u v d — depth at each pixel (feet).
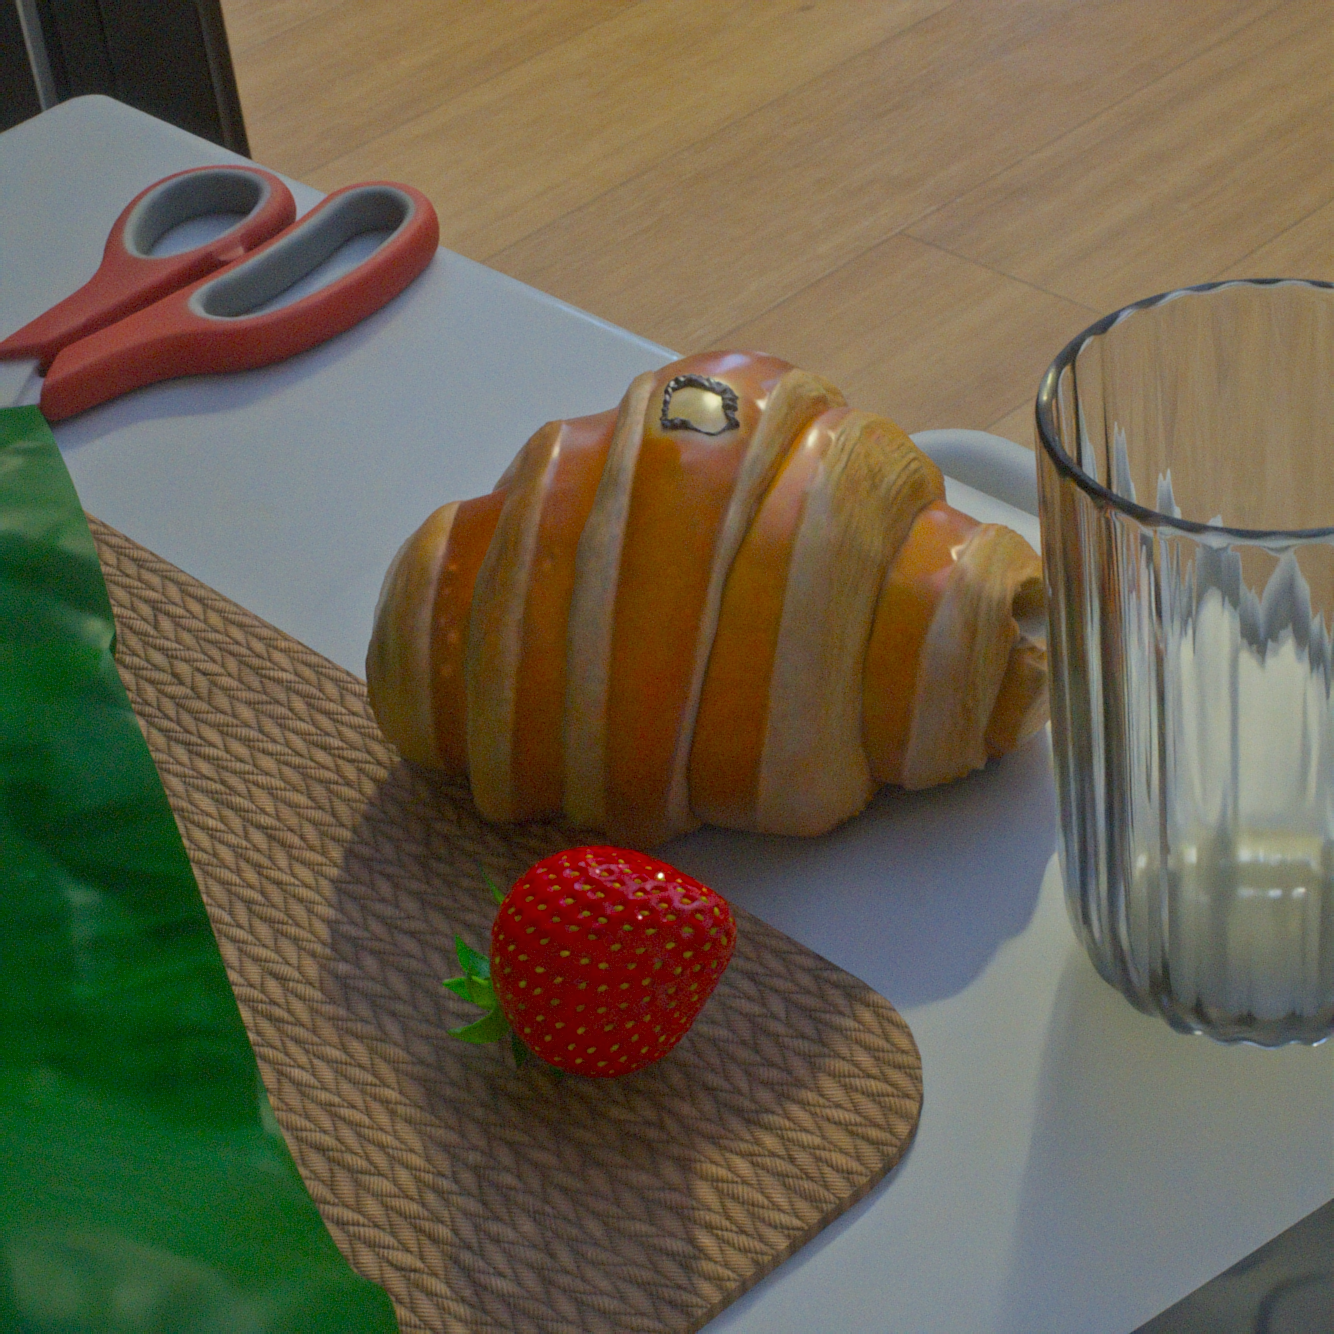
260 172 2.313
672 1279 1.449
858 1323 1.428
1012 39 8.461
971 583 1.652
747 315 7.446
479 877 1.691
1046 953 1.612
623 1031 1.483
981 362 7.176
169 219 2.319
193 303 2.163
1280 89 8.087
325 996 1.628
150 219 2.293
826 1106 1.528
